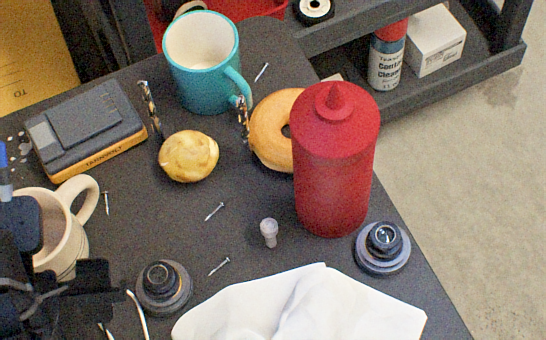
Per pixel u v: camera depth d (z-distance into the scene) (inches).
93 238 35.46
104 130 36.00
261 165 36.71
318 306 31.51
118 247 35.21
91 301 29.27
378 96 66.08
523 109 70.95
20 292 24.62
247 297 33.39
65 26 61.26
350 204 32.25
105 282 29.48
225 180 36.45
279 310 33.43
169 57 35.07
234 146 37.23
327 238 34.94
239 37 40.03
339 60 67.87
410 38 64.54
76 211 36.10
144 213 35.90
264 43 39.79
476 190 67.62
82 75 59.12
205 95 36.34
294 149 30.06
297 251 34.73
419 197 67.58
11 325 23.88
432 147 69.67
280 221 35.41
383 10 52.44
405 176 68.53
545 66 72.88
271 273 34.33
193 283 34.30
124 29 44.06
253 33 40.10
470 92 72.01
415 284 33.81
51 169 35.58
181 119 38.03
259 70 39.08
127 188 36.51
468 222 66.35
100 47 76.21
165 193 36.30
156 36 53.47
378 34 60.19
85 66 59.81
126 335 33.40
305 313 31.34
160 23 53.94
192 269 34.59
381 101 65.85
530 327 62.15
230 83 36.40
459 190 67.70
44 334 23.98
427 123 70.77
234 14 53.99
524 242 65.32
